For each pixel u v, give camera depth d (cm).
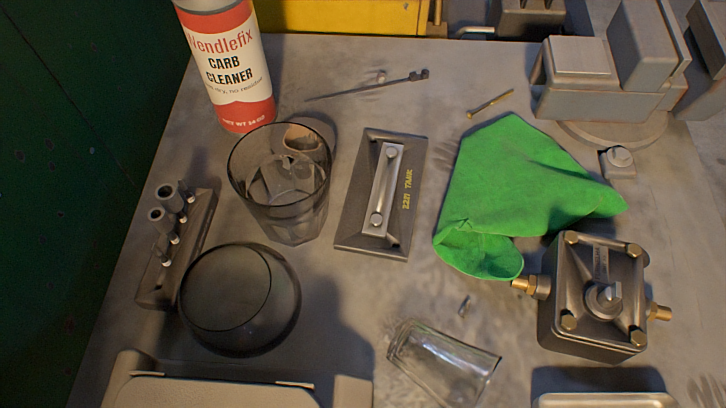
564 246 39.9
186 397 29.1
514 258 41.8
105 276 60.5
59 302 52.0
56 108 50.2
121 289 43.4
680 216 46.5
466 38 74.6
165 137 52.3
